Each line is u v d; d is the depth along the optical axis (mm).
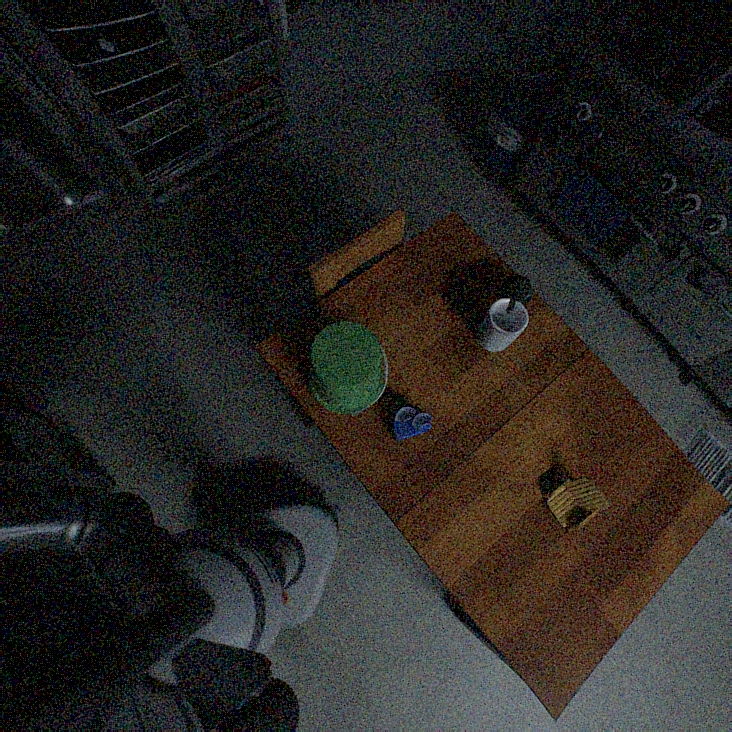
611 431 1091
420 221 2164
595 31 2040
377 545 1686
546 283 2109
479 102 2466
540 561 981
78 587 1113
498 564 973
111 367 1820
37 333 1840
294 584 1384
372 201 2179
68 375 1794
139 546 618
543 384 1116
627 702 1576
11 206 1811
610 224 1702
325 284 1131
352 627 1589
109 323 1880
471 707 1526
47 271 1935
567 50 2164
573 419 1093
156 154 1889
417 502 1003
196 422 1779
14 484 1180
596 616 950
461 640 1599
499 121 1924
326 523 1452
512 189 2273
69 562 1130
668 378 2005
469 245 1229
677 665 1628
